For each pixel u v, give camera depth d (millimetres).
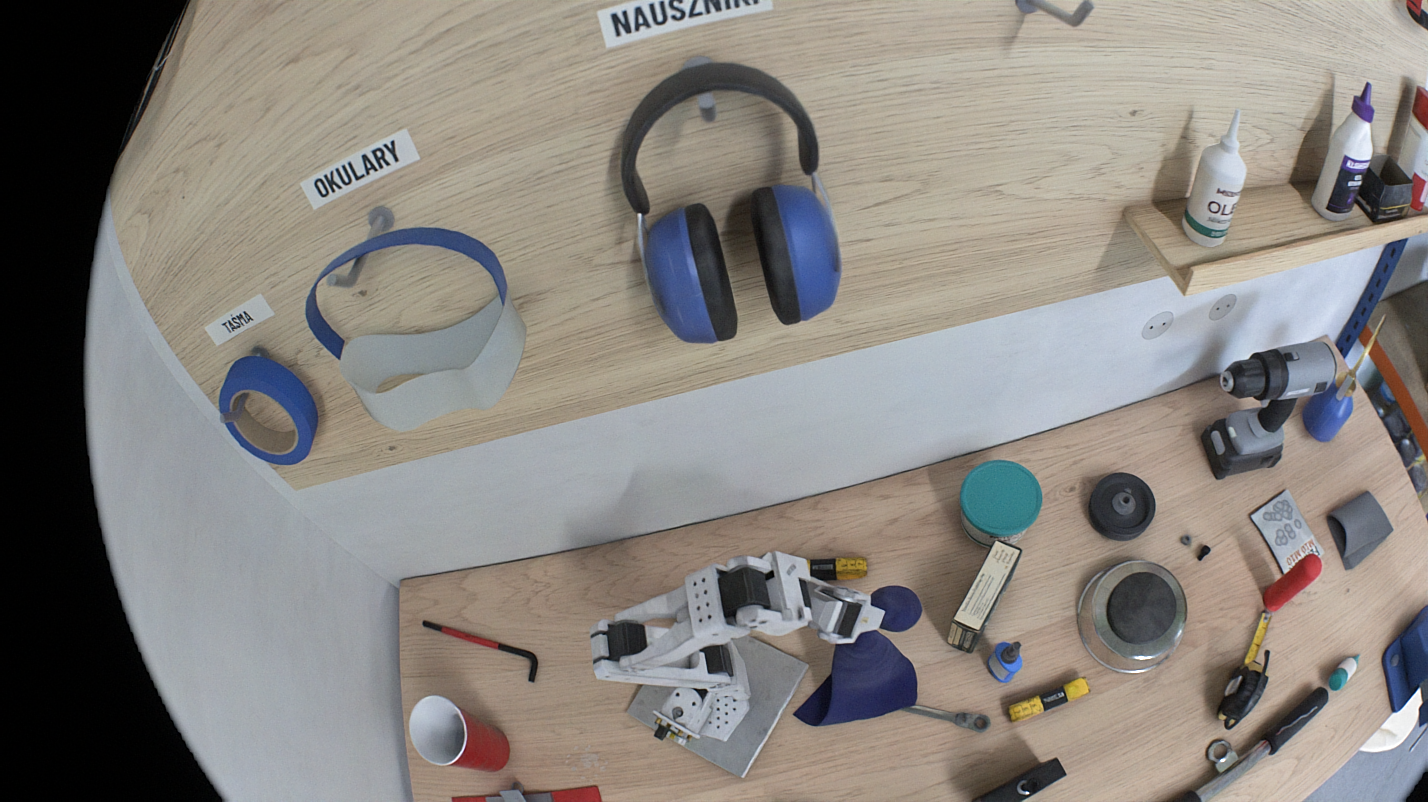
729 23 357
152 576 296
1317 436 805
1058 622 724
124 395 309
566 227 440
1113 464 845
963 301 599
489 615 788
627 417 666
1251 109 478
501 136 372
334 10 257
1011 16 386
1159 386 891
